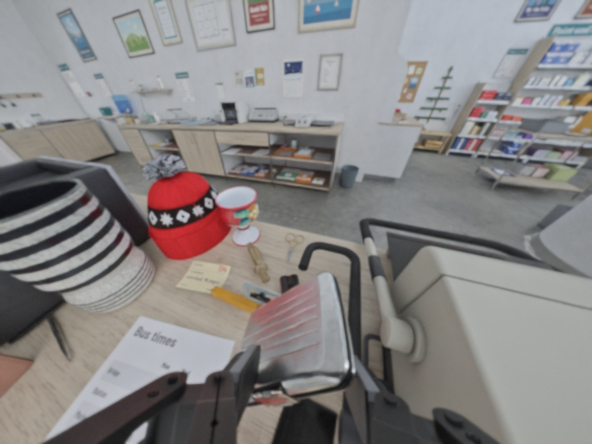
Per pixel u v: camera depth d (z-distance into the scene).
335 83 2.080
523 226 1.843
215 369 0.251
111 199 0.371
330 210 2.166
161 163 0.340
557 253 1.377
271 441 0.195
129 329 0.296
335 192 2.524
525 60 2.833
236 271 0.394
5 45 2.827
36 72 3.210
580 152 3.198
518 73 2.932
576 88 2.616
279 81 2.276
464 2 2.693
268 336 0.123
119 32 2.522
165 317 0.313
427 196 2.397
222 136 2.384
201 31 2.180
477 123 3.565
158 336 0.286
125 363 0.256
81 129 3.700
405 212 2.101
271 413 0.214
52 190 0.269
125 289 0.311
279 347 0.107
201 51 2.343
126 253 0.308
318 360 0.081
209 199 0.412
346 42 1.814
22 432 0.197
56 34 2.902
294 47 1.992
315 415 0.208
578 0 2.308
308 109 2.381
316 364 0.081
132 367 0.252
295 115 2.447
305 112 2.411
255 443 0.194
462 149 3.711
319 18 1.757
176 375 0.063
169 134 3.436
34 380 0.238
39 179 0.392
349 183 2.542
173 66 2.604
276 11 1.836
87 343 0.278
